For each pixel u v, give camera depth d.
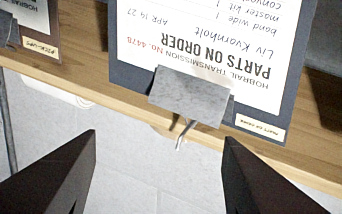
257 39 0.581
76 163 0.122
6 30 0.744
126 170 1.257
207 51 0.619
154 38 0.646
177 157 1.157
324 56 0.882
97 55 0.838
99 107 1.195
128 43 0.668
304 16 0.544
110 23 0.667
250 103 0.627
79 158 0.124
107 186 1.318
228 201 0.134
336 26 0.848
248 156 0.128
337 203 1.017
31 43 0.751
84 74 0.797
